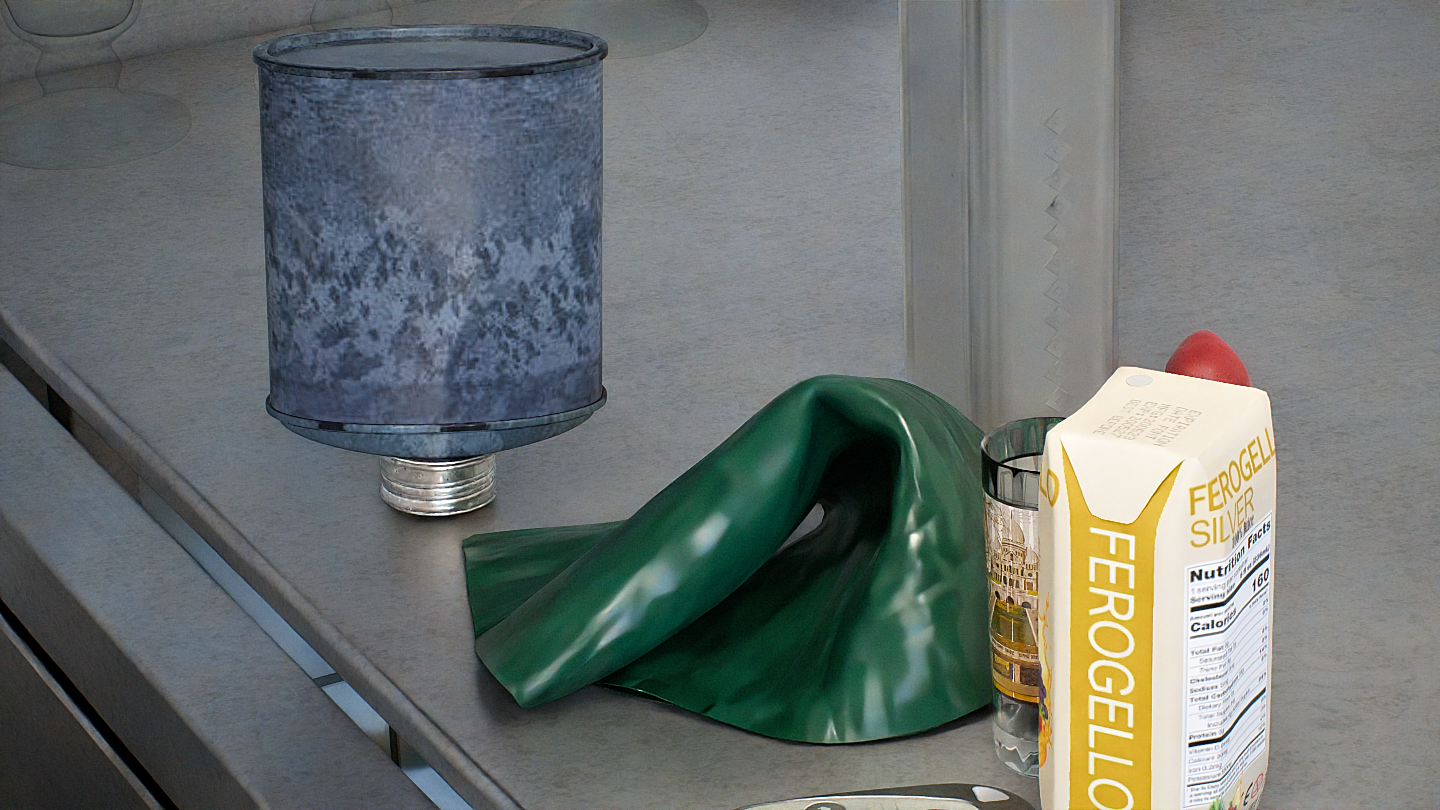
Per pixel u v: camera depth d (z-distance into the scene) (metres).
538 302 0.928
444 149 0.906
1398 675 0.857
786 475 0.852
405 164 0.907
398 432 0.934
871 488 0.906
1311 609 0.890
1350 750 0.825
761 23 1.332
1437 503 0.941
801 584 0.899
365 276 0.918
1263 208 1.140
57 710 0.976
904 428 0.842
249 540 0.947
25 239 1.156
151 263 1.132
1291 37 1.294
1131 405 0.758
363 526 0.953
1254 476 0.753
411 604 0.910
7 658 1.011
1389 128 1.203
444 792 1.520
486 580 0.912
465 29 0.929
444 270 0.919
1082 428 0.747
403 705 0.865
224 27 1.338
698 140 1.218
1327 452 0.973
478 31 0.929
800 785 0.820
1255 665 0.771
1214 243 1.115
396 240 0.915
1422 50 1.276
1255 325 1.054
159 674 0.907
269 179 0.917
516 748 0.840
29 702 1.000
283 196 0.915
